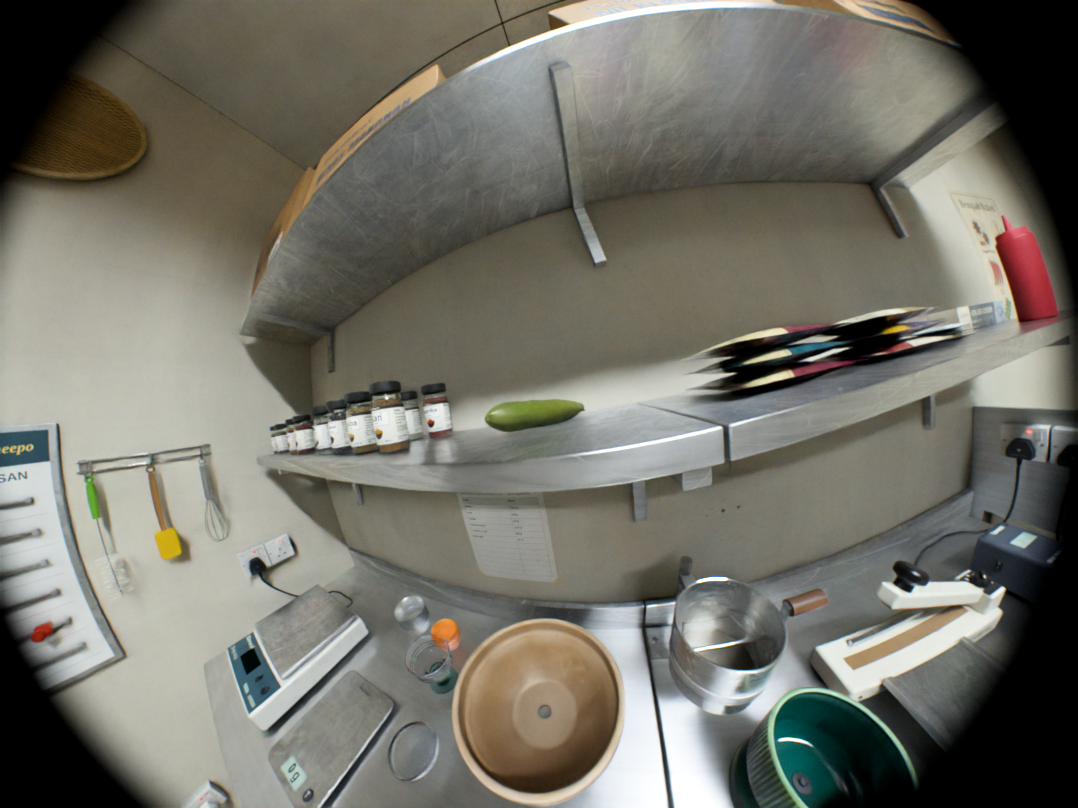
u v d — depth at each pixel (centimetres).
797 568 20.3
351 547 64.2
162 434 19.6
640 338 33.7
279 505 47.3
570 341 37.5
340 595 45.1
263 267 34.6
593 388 36.5
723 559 27.5
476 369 43.3
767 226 23.0
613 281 34.7
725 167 21.0
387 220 30.0
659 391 32.9
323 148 50.0
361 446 26.7
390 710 15.5
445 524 47.2
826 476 20.3
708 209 27.2
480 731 12.6
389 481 17.5
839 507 18.3
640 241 32.5
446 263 45.8
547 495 39.2
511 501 41.4
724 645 11.6
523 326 40.1
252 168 33.3
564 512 38.2
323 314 51.7
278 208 48.7
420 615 37.2
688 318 30.7
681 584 23.9
